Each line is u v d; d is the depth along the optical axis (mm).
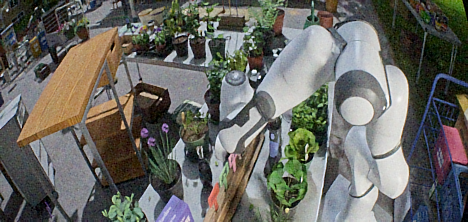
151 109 2315
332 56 411
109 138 1883
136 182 1821
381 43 2996
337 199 875
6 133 1211
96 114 1772
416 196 1248
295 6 4411
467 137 630
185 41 1646
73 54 1444
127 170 1859
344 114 380
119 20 5920
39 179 903
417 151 1525
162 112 2478
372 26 398
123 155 1711
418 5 2060
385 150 452
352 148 611
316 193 775
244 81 701
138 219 596
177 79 2936
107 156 1723
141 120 2022
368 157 559
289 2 4635
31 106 3330
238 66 1165
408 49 2628
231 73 723
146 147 2036
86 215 1611
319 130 889
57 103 939
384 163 478
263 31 1433
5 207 1600
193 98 2587
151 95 2618
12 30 6525
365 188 617
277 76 503
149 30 2308
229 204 776
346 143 637
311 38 415
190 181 903
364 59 352
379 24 3538
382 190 524
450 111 1704
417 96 2018
